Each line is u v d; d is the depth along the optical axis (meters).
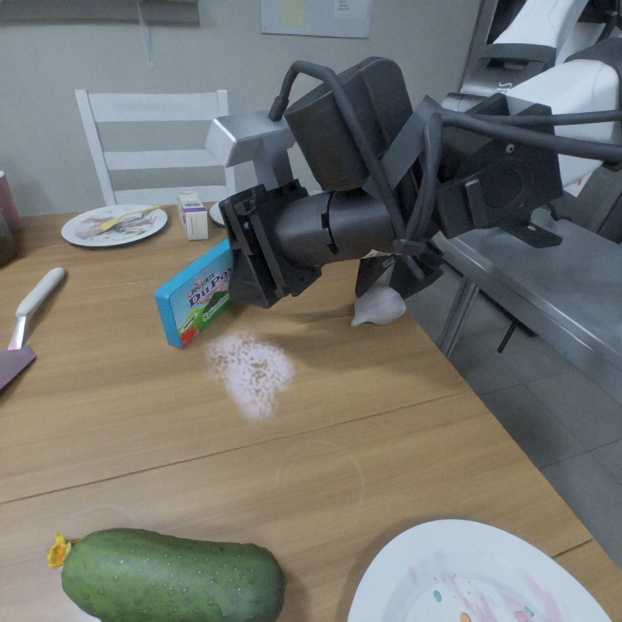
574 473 1.072
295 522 0.257
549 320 0.483
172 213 0.693
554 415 1.244
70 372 0.362
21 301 0.453
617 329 0.439
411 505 0.270
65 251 0.560
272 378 0.367
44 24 1.163
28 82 1.246
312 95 0.205
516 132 0.165
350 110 0.178
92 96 0.900
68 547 0.221
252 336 0.417
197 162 1.046
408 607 0.219
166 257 0.556
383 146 0.205
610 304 0.483
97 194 1.547
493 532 0.243
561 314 0.463
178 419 0.323
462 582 0.230
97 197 1.555
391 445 0.311
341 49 1.474
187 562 0.195
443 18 1.509
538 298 0.492
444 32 1.546
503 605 0.220
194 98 0.958
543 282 0.522
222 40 1.340
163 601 0.183
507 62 0.356
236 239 0.299
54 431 0.307
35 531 0.244
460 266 0.637
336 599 0.222
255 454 0.299
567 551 0.248
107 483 0.274
